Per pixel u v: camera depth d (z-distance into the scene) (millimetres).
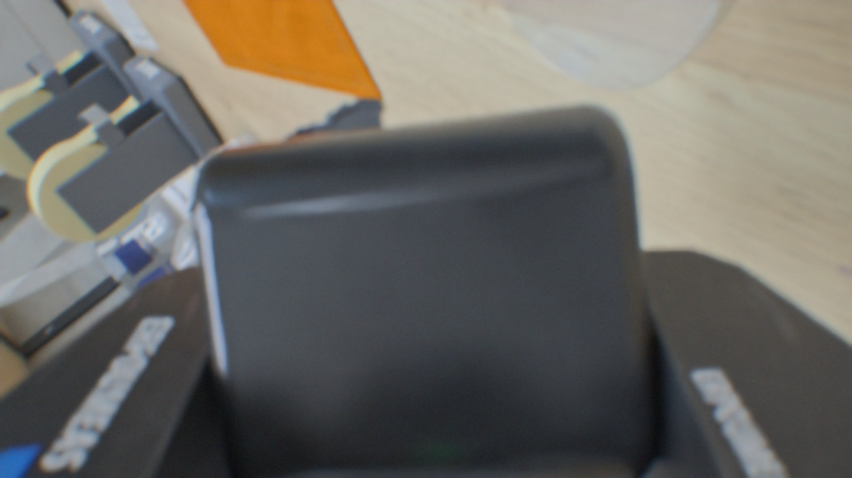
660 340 83
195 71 631
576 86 234
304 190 80
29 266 944
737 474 65
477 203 78
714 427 70
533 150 78
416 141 81
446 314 80
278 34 407
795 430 69
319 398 82
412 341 80
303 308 81
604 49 212
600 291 78
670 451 81
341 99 405
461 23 260
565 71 233
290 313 81
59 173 679
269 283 81
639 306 79
